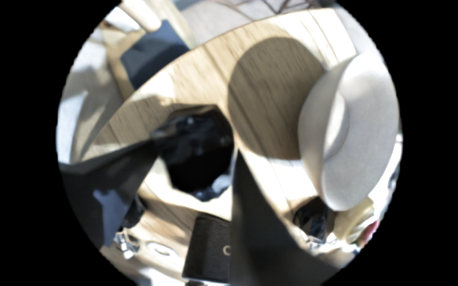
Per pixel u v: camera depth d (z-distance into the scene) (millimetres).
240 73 80
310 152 53
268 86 83
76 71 174
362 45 712
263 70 80
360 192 61
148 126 86
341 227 100
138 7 70
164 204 104
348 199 62
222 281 52
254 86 83
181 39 346
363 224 77
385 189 1362
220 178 74
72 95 163
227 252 77
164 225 112
